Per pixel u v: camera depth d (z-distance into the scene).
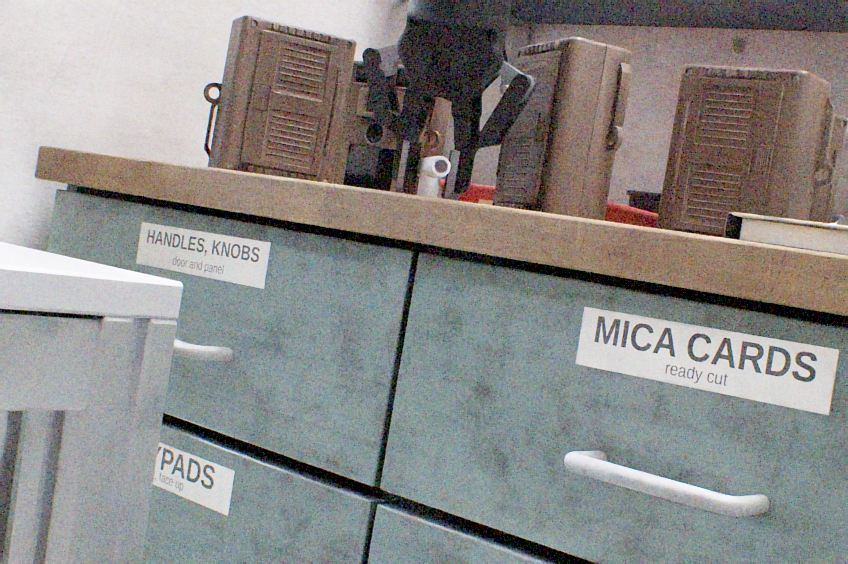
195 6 1.324
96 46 1.240
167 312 0.517
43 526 0.510
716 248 0.721
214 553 0.994
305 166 1.103
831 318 1.249
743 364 0.722
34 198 1.214
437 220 0.854
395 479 0.880
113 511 0.516
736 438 0.721
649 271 0.748
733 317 0.729
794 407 0.700
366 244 0.916
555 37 1.509
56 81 1.212
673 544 0.741
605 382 0.779
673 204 0.953
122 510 0.514
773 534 0.702
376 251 0.909
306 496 0.934
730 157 0.923
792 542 0.694
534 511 0.805
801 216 0.922
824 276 0.679
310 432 0.937
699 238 0.729
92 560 0.503
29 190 1.208
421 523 0.862
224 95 1.094
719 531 0.723
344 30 1.492
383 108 0.952
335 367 0.926
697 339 0.742
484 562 0.826
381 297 0.903
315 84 1.100
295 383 0.951
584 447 0.785
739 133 0.921
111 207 1.118
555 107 0.933
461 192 0.948
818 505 0.687
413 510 0.888
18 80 1.181
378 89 0.951
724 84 0.931
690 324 0.746
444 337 0.863
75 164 1.132
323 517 0.921
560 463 0.795
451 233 0.846
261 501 0.964
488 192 1.167
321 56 1.099
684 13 1.319
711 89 0.937
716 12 1.287
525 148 0.965
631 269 0.755
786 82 0.904
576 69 0.924
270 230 0.982
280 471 0.953
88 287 0.481
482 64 0.924
